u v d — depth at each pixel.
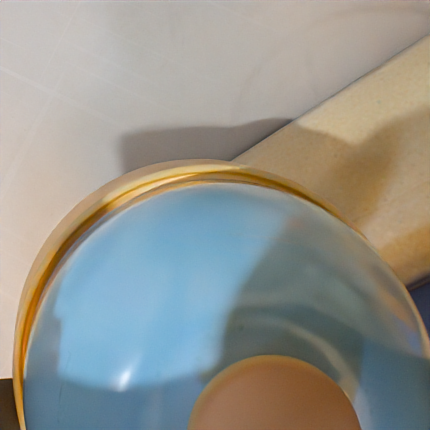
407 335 0.094
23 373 0.104
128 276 0.094
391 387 0.089
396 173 0.150
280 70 0.173
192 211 0.099
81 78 0.191
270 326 0.089
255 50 0.174
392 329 0.092
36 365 0.098
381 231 0.155
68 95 0.193
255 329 0.089
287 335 0.089
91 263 0.099
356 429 0.082
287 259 0.092
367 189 0.153
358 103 0.158
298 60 0.171
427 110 0.147
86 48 0.188
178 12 0.178
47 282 0.113
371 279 0.095
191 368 0.089
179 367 0.088
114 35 0.185
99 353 0.090
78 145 0.196
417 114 0.148
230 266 0.091
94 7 0.185
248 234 0.094
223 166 0.119
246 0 0.172
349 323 0.090
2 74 0.198
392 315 0.094
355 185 0.154
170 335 0.088
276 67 0.173
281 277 0.091
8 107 0.200
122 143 0.191
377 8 0.162
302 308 0.089
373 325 0.091
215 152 0.183
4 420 0.109
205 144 0.184
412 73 0.152
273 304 0.089
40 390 0.096
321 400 0.082
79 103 0.193
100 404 0.089
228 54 0.176
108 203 0.118
